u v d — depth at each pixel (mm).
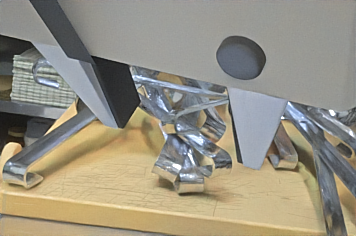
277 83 62
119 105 134
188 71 68
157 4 60
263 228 386
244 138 113
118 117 135
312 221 404
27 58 1545
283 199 440
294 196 451
